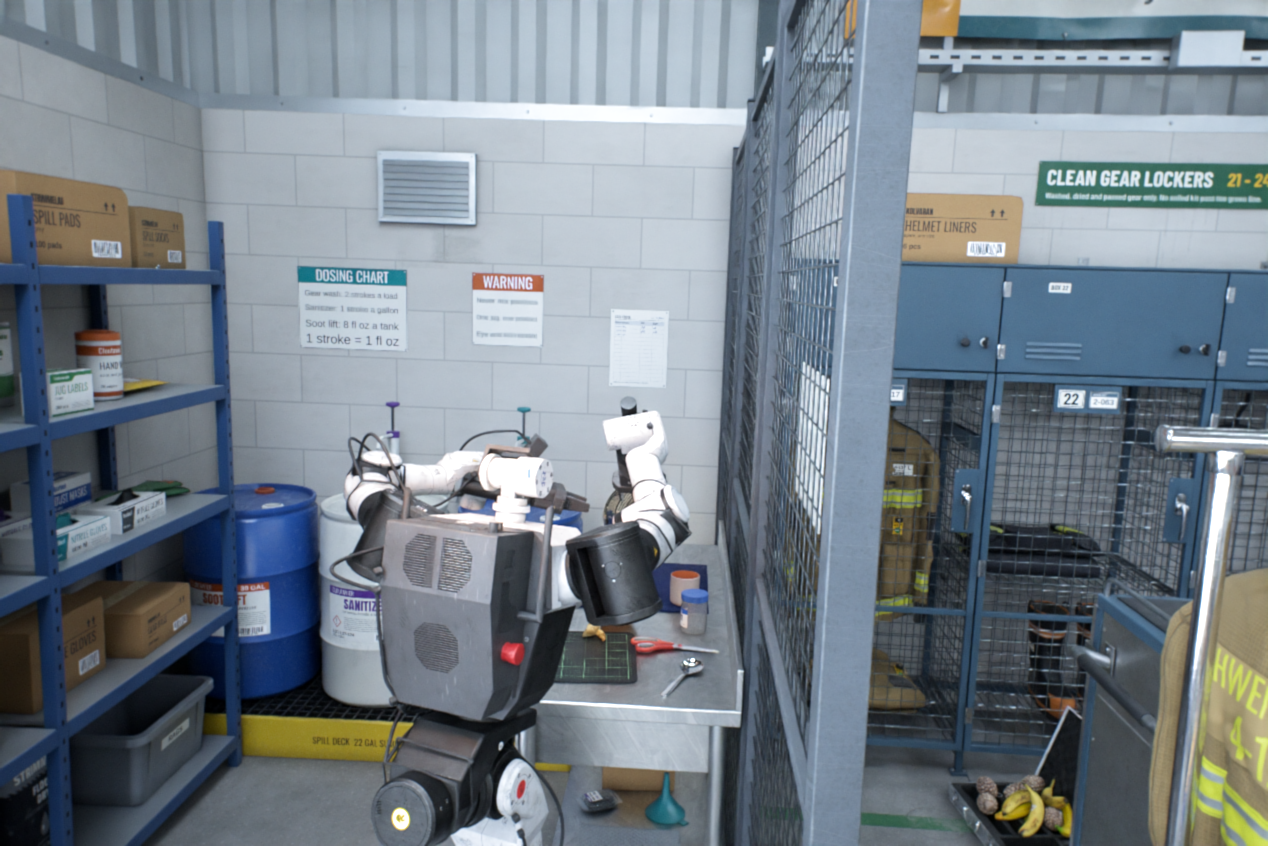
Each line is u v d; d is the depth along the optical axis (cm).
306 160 384.1
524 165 379.8
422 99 393.5
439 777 141.2
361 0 388.9
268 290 393.3
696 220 379.5
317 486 405.5
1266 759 108.6
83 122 311.8
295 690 369.4
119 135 330.8
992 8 358.9
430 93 394.2
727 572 258.4
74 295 309.9
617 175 378.4
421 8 387.9
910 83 83.9
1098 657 209.0
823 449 124.7
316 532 373.6
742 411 281.5
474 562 139.0
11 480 285.1
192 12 394.4
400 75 390.5
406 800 138.7
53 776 244.1
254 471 405.9
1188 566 331.9
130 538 269.8
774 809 149.8
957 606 359.4
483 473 159.7
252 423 402.6
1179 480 327.5
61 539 246.8
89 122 314.8
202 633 310.6
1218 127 365.5
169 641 298.9
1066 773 325.1
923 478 370.5
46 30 314.3
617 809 275.6
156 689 329.4
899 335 325.3
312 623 372.6
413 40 388.0
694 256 381.8
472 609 139.1
